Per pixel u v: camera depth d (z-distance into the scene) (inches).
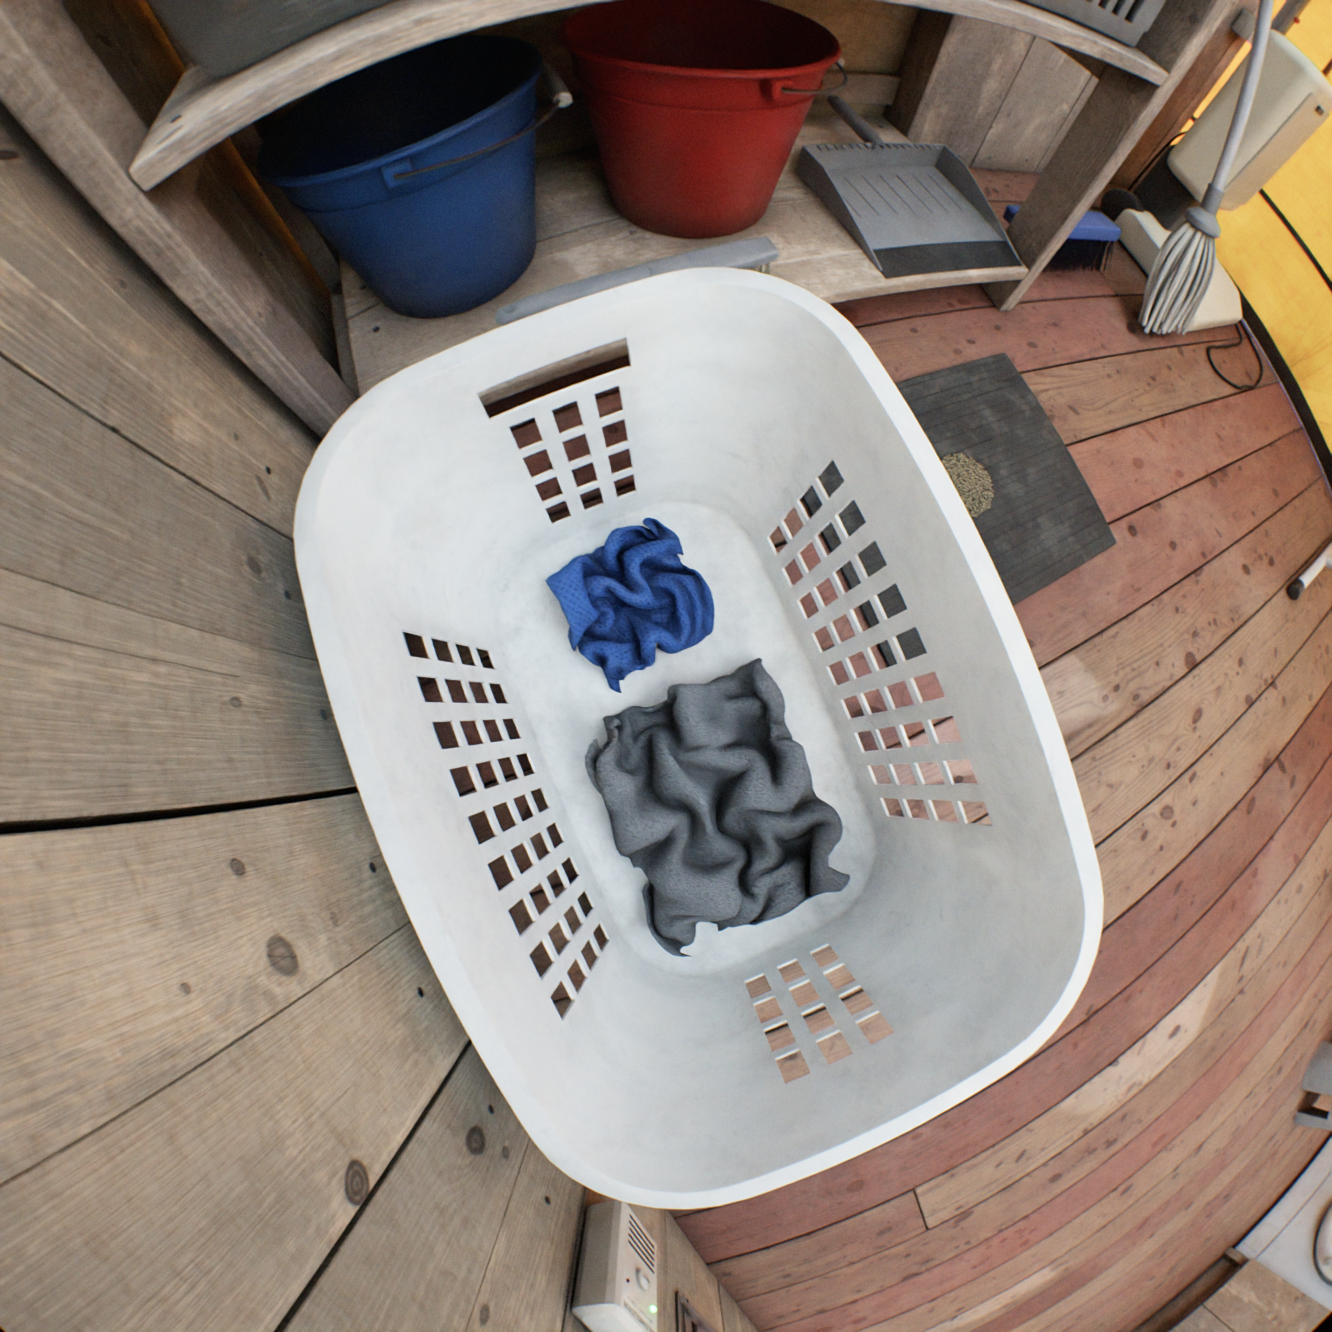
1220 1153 16.94
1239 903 20.51
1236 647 22.80
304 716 12.72
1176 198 21.19
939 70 17.78
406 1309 4.68
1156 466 24.34
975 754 14.11
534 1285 7.97
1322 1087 14.43
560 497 20.18
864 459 14.30
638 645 21.79
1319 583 23.63
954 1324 15.94
